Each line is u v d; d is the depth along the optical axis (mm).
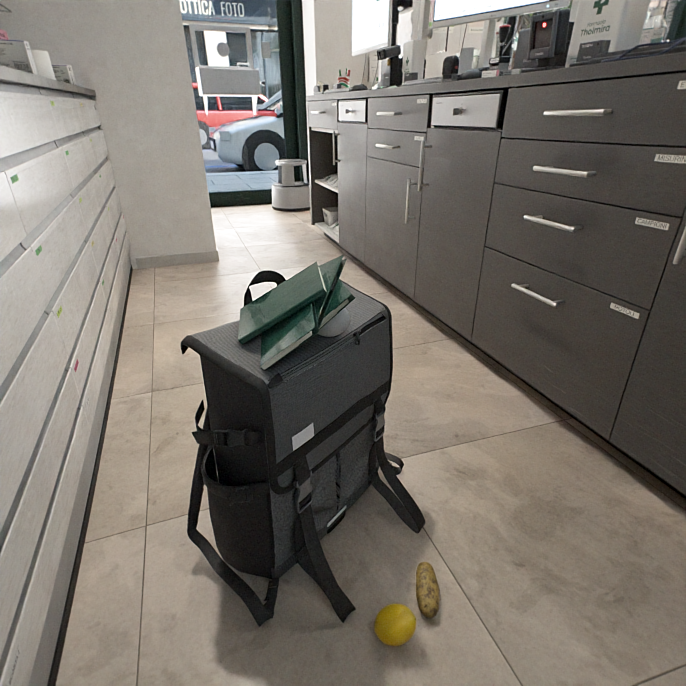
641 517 1106
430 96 1776
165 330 2048
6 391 747
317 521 970
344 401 899
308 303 777
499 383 1620
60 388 1015
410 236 2075
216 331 829
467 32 4313
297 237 3519
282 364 779
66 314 1121
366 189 2466
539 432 1379
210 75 3964
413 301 2315
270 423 755
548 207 1297
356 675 809
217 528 886
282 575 971
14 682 634
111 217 2189
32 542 738
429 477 1214
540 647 850
